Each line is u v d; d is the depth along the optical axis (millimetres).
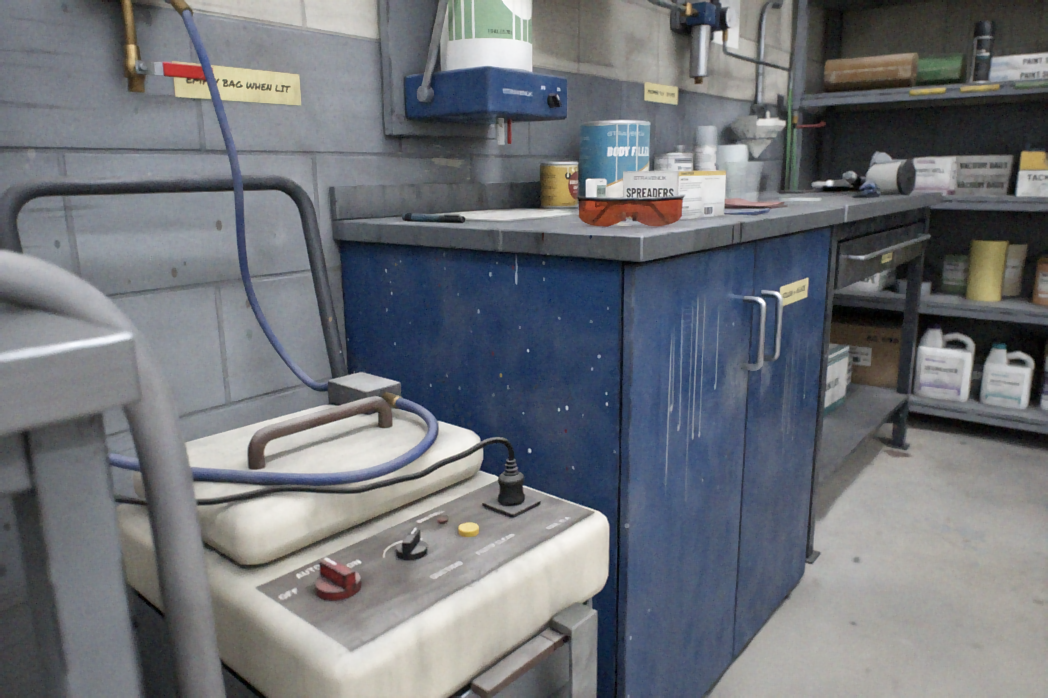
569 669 794
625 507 1100
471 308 1215
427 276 1264
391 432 955
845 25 3218
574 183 1707
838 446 2195
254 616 696
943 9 2992
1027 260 2957
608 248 1020
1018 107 2899
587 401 1106
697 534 1305
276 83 1251
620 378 1067
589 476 1128
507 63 1352
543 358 1142
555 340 1122
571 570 827
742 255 1304
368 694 627
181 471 538
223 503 753
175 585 539
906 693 1459
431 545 800
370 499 834
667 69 2247
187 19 983
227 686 768
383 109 1435
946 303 2769
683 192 1260
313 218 1212
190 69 1077
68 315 491
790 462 1654
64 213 1030
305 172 1319
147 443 525
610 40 1996
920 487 2396
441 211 1561
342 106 1362
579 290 1079
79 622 437
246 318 1265
